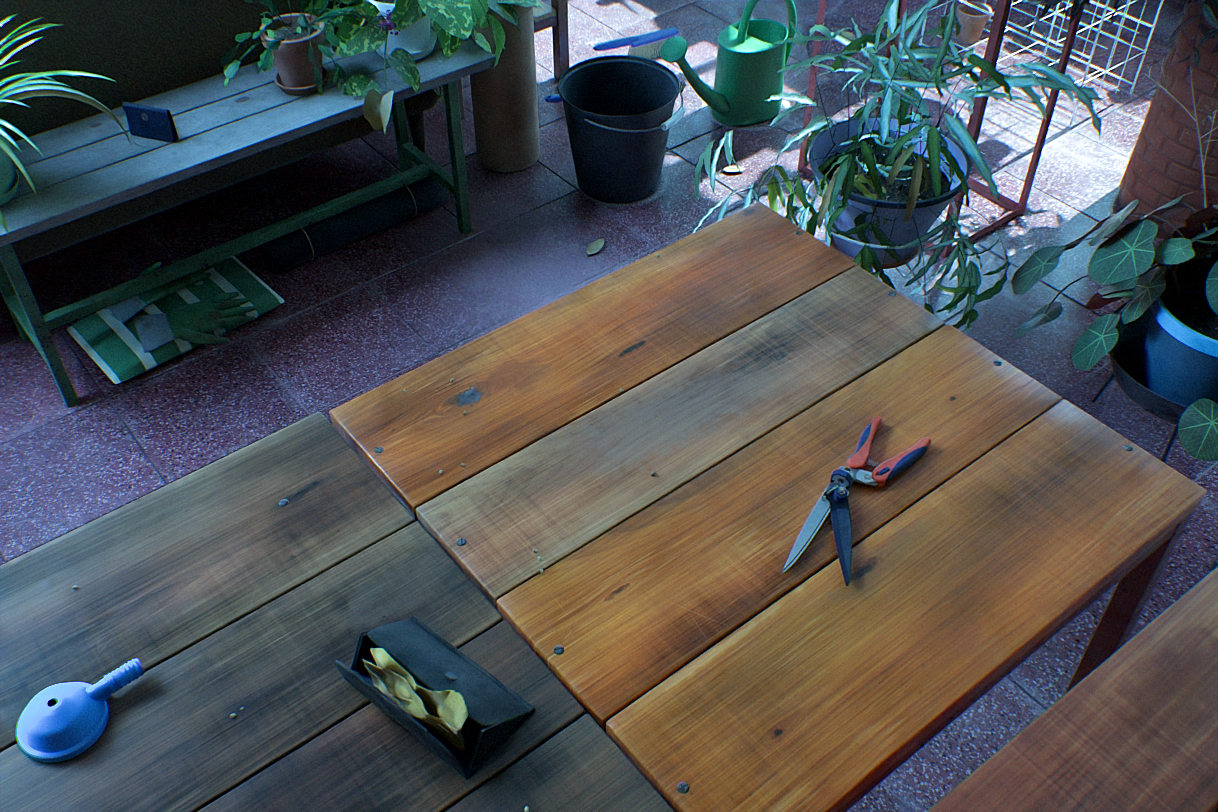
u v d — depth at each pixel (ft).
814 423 4.276
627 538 3.890
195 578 3.784
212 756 3.332
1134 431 7.705
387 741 3.366
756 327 4.662
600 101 9.715
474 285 8.807
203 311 8.270
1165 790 2.718
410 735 3.380
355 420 4.288
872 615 3.668
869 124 7.983
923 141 7.149
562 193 9.680
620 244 9.178
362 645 3.477
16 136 7.697
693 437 4.225
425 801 3.234
